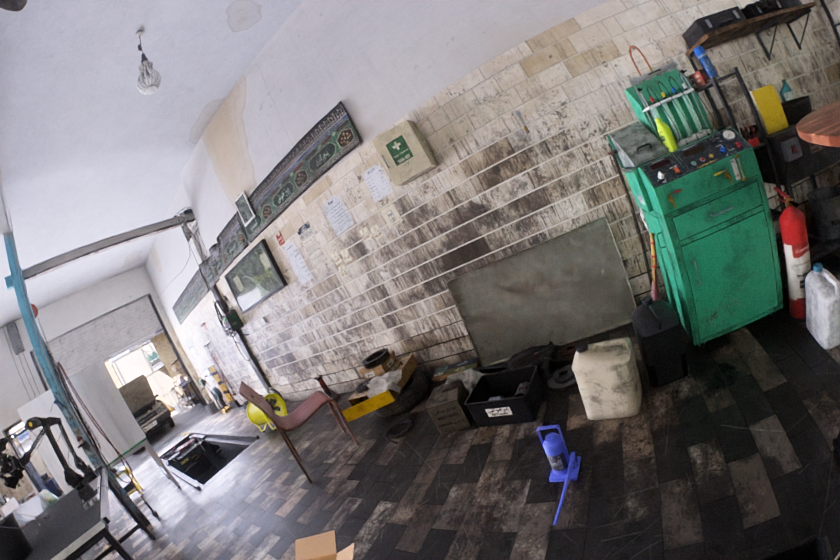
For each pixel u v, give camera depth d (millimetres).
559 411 1638
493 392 2120
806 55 647
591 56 1586
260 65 2737
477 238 2427
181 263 5011
